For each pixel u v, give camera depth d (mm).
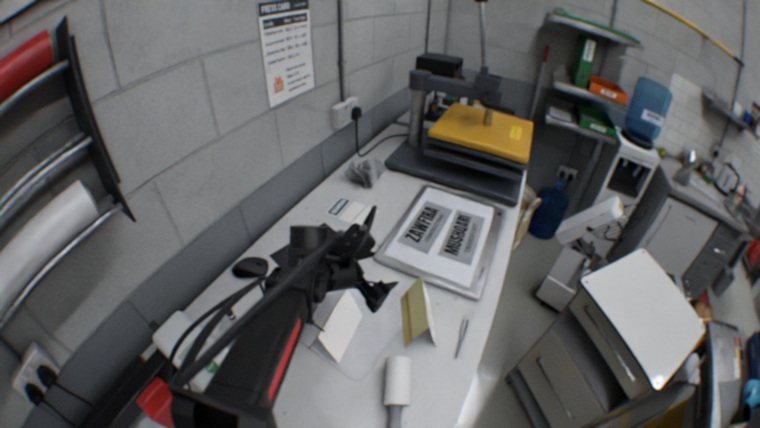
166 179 600
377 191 1141
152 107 510
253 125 794
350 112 1173
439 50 1999
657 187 1447
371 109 1392
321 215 1034
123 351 565
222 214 794
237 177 805
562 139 2036
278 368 267
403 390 549
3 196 230
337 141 1222
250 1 615
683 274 1477
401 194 1129
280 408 555
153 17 426
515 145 1010
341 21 939
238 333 212
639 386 600
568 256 1503
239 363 243
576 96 1805
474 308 757
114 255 516
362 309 756
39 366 303
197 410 204
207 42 567
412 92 1183
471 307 760
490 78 989
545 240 2207
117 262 526
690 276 1437
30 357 286
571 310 968
